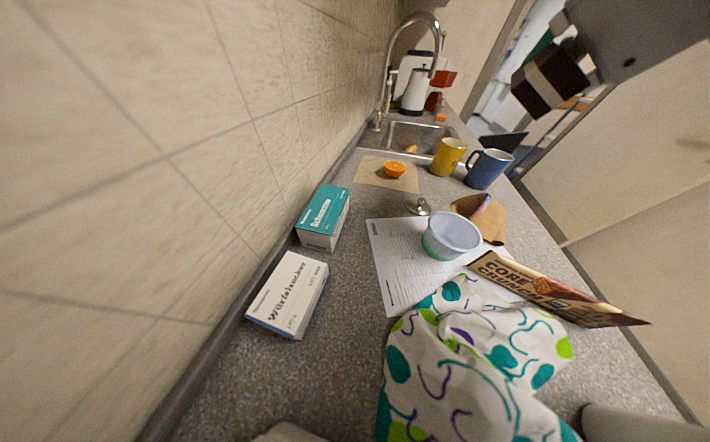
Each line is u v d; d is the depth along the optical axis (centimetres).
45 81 6.3
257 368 18.0
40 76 6.2
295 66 20.8
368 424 15.4
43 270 7.3
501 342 16.6
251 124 16.7
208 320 17.2
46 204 7.0
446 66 98.3
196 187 13.1
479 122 431.5
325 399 16.5
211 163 13.8
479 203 34.6
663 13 11.5
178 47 9.9
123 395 11.3
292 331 16.5
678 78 86.4
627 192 96.8
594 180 114.9
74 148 7.3
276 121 20.1
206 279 15.9
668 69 90.8
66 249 7.8
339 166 47.5
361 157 55.1
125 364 11.1
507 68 387.6
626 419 13.4
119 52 7.9
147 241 10.8
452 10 112.3
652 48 12.6
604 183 108.9
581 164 125.7
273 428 13.6
